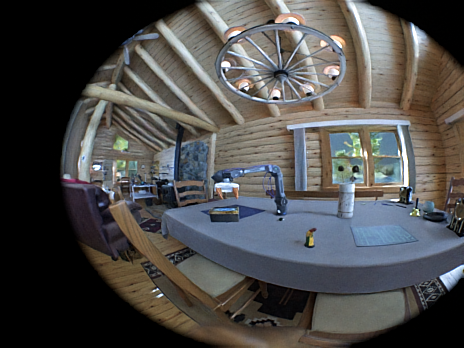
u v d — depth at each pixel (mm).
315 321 142
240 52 1069
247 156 2543
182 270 367
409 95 1130
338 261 308
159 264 137
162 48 639
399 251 267
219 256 467
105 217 451
